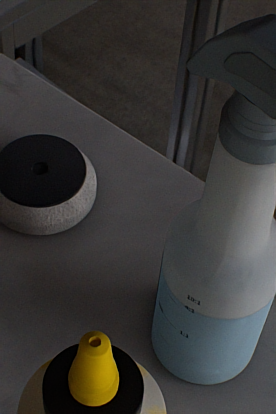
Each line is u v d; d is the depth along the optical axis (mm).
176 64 1771
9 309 558
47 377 330
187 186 628
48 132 651
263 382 539
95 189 600
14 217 578
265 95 352
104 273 579
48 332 550
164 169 636
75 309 561
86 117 662
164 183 628
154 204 616
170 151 1296
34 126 653
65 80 1723
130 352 545
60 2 816
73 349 337
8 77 683
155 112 1686
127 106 1691
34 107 665
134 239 597
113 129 657
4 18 766
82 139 649
